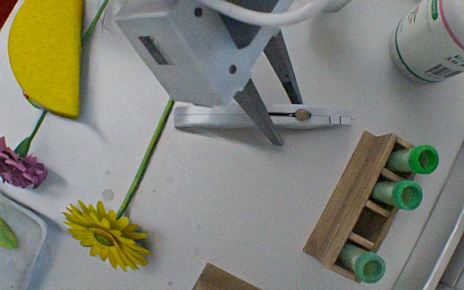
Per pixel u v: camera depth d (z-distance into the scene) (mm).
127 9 264
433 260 365
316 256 402
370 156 400
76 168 419
